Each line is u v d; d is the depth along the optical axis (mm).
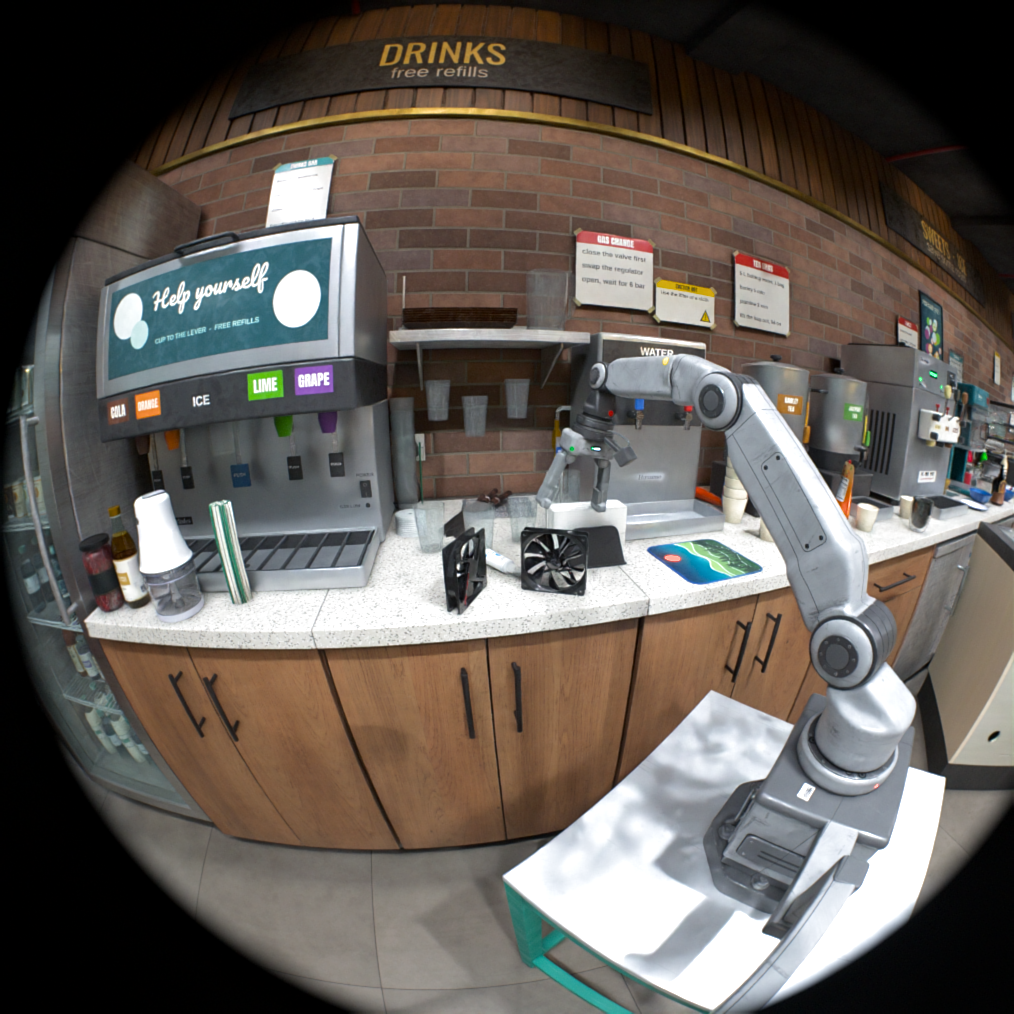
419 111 933
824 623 342
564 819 960
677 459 1203
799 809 287
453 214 1117
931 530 1092
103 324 475
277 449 860
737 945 261
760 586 837
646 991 487
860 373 1465
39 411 361
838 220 1445
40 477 395
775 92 1141
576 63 960
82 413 507
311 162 904
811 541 359
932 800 368
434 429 1311
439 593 765
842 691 321
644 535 1047
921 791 398
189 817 768
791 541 380
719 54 953
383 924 660
